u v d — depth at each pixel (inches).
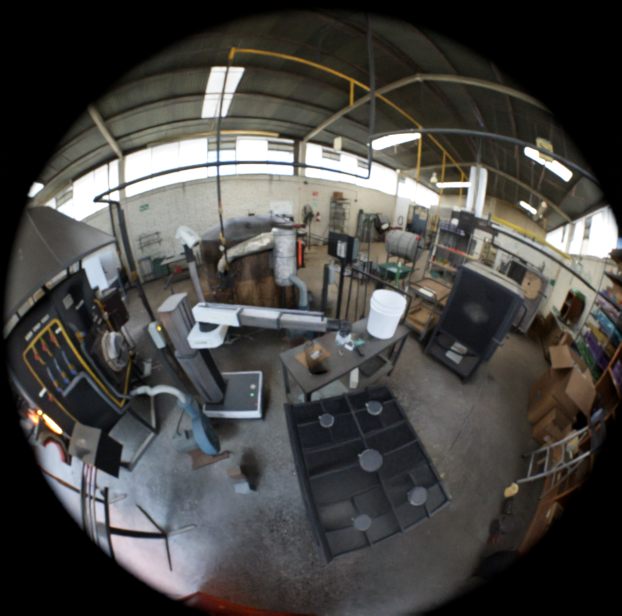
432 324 105.82
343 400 35.33
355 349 58.01
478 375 79.86
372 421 31.22
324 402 34.88
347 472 23.25
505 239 203.34
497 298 53.21
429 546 19.50
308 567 19.22
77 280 21.96
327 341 60.84
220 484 40.09
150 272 186.20
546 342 88.07
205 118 97.71
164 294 150.48
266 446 54.87
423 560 15.20
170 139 77.72
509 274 110.92
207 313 39.95
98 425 22.86
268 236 81.11
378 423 30.79
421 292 91.03
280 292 111.84
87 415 19.71
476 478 35.71
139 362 70.30
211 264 91.26
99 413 24.45
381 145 219.28
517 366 80.90
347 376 74.48
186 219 184.92
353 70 55.79
